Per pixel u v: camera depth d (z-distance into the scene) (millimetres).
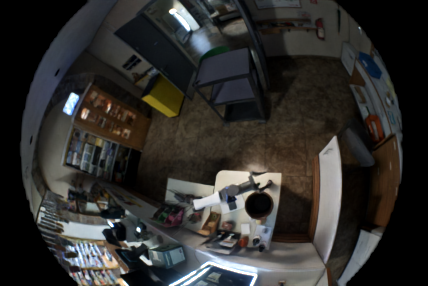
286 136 1727
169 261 678
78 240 1266
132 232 1091
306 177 1419
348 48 827
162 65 2085
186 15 4237
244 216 989
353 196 917
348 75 1256
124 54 2329
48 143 1240
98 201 1568
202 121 2583
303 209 1299
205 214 1157
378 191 480
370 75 483
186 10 3907
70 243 444
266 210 904
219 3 5928
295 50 1798
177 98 2900
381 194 397
